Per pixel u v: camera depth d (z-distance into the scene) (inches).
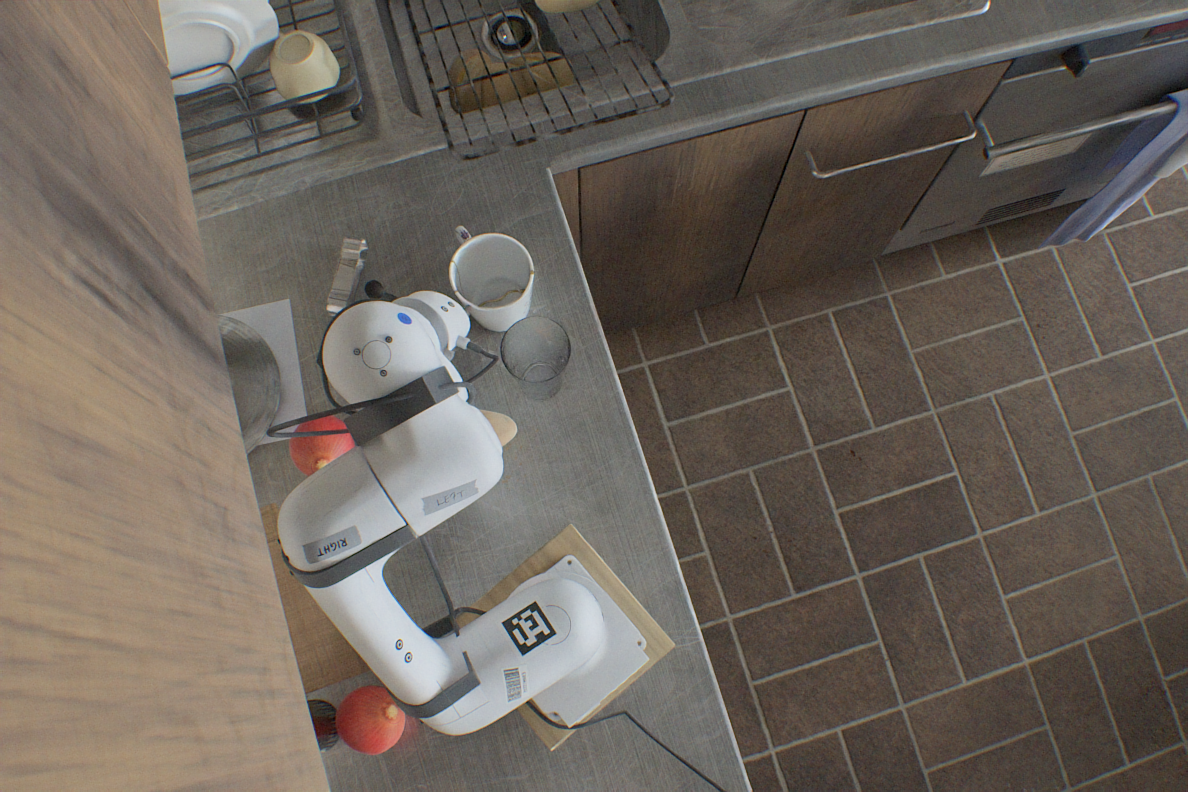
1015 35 51.43
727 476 81.83
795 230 70.32
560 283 48.13
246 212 49.13
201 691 15.20
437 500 28.75
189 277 21.38
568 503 45.66
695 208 61.68
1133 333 84.58
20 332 12.54
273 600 20.69
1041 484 81.50
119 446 14.90
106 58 19.27
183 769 13.57
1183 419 82.74
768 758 76.58
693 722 43.36
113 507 14.02
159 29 24.30
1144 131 68.22
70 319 14.32
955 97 56.73
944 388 83.47
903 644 78.55
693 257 69.63
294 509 28.45
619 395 46.83
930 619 79.00
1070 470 81.76
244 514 20.50
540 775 42.86
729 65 50.74
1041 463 81.92
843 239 75.07
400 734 41.71
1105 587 79.43
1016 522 80.77
